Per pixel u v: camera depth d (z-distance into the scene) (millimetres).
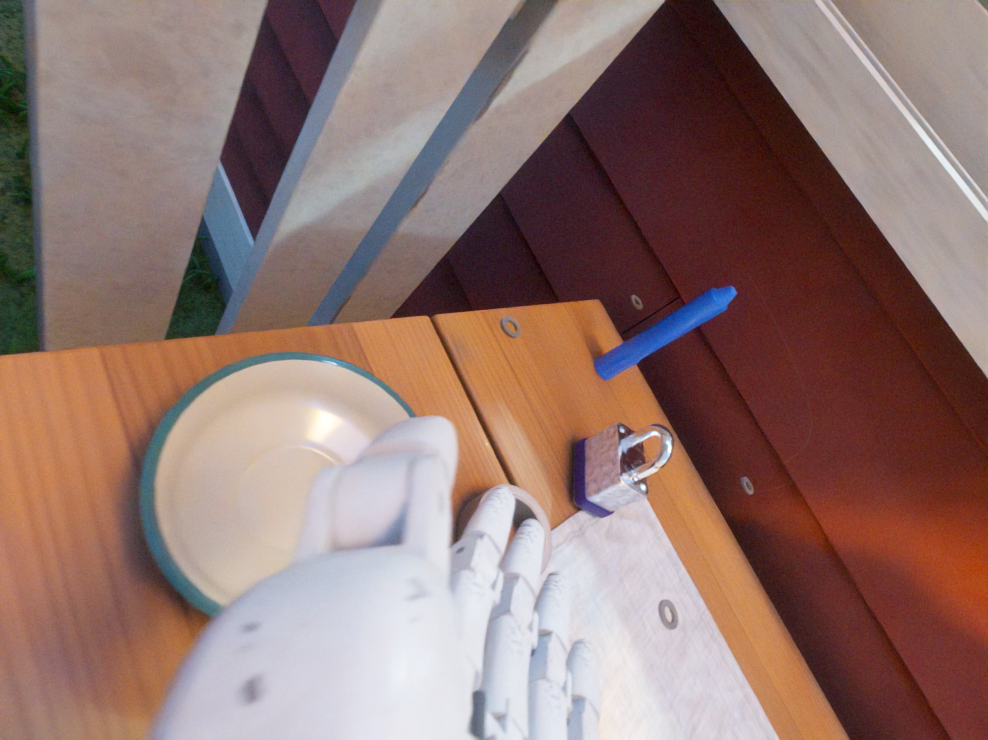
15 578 115
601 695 208
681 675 246
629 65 370
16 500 121
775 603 366
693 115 347
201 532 134
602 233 411
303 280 351
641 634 241
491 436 242
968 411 272
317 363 164
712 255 352
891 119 239
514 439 249
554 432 273
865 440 311
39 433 130
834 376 317
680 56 347
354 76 219
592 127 394
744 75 316
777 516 357
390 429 71
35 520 122
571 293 436
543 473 251
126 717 116
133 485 138
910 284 280
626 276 403
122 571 128
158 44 171
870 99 243
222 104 202
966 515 286
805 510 345
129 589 127
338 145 251
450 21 216
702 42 329
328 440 174
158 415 150
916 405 294
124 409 145
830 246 309
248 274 328
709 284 356
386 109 244
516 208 460
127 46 168
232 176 870
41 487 125
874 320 300
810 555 347
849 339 309
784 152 309
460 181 330
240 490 150
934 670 305
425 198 329
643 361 403
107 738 112
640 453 254
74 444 134
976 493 282
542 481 248
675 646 253
